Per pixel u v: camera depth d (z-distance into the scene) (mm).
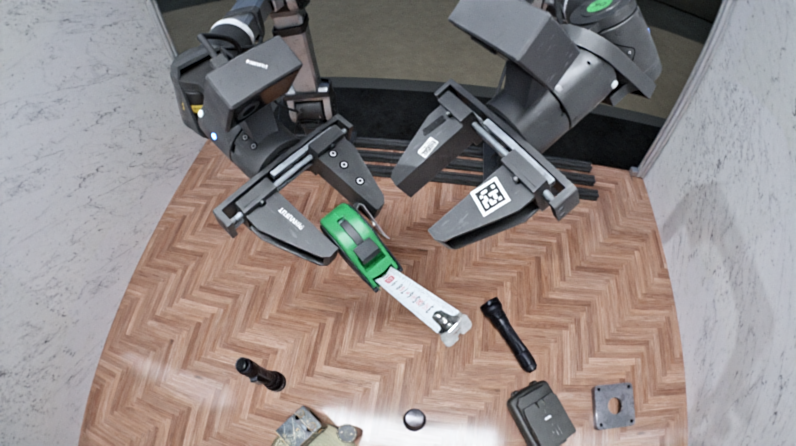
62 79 403
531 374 547
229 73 209
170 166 765
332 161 307
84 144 493
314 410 523
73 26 387
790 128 298
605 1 217
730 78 435
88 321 526
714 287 481
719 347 435
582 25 223
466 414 516
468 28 187
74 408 450
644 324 580
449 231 246
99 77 493
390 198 762
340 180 306
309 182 795
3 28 218
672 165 653
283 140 285
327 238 278
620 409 490
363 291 643
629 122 2120
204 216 749
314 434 448
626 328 579
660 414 480
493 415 513
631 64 219
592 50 214
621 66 218
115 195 596
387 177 794
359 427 508
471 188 774
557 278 646
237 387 540
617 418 477
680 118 617
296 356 575
